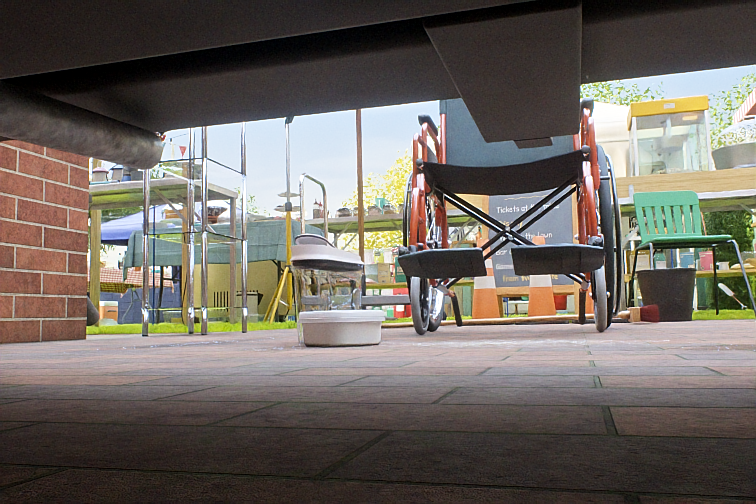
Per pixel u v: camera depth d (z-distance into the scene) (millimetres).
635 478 222
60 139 669
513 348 1088
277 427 345
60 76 699
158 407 438
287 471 244
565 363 737
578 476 227
